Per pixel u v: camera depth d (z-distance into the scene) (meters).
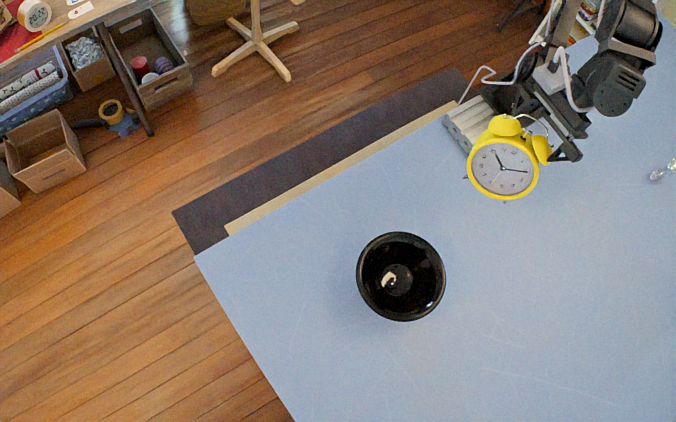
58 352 1.405
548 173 0.991
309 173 1.788
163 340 1.480
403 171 0.943
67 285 1.501
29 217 1.574
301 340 0.787
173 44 1.763
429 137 0.984
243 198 1.713
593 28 1.875
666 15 1.739
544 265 0.900
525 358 0.819
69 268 1.525
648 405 0.803
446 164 0.963
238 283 0.812
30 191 1.614
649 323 0.878
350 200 0.902
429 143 0.978
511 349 0.823
